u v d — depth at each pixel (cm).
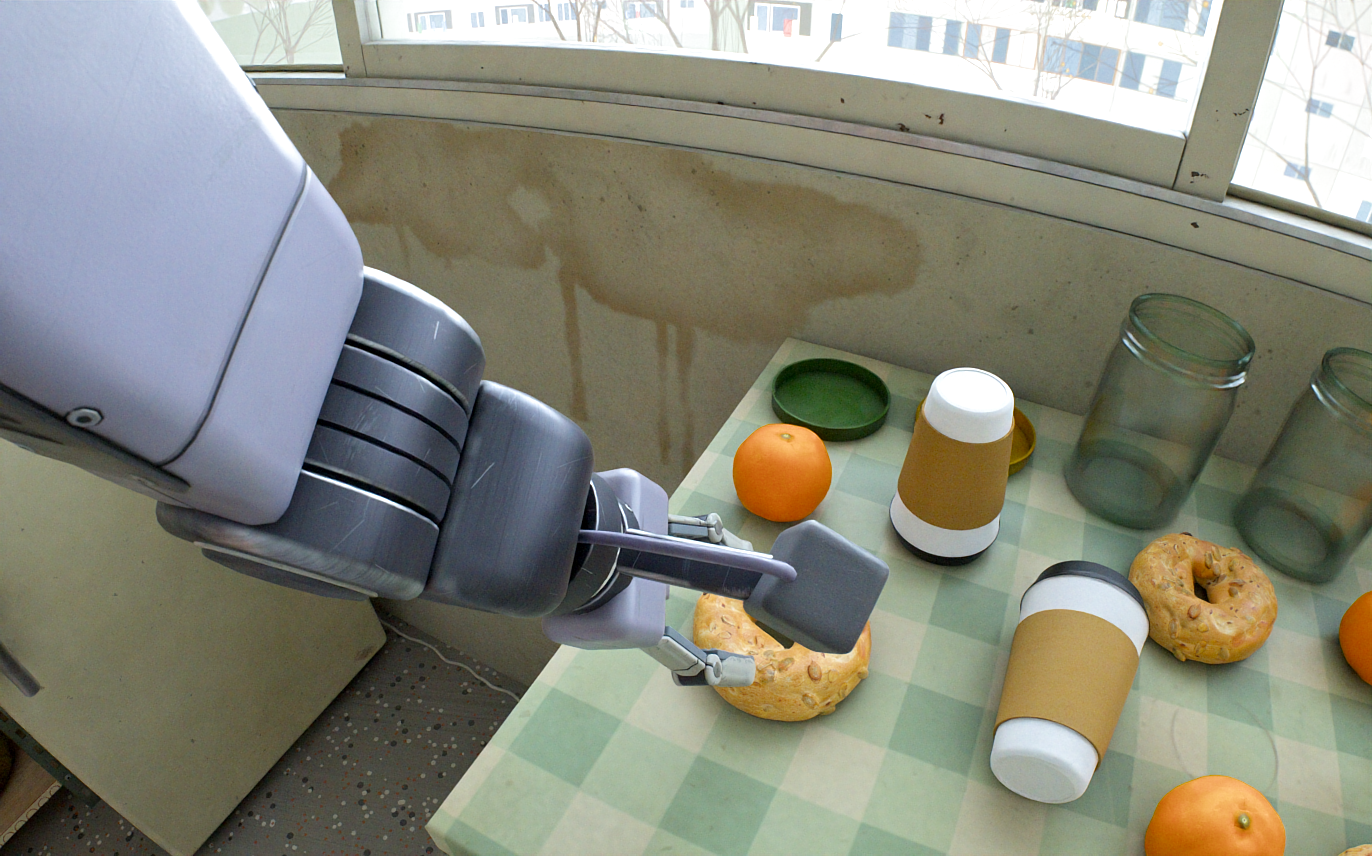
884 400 53.5
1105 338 49.4
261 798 109.6
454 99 65.3
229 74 7.4
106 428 7.0
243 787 104.3
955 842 28.7
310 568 12.1
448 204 72.1
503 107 63.4
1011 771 28.9
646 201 61.5
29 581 67.2
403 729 122.1
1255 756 30.1
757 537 43.5
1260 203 44.2
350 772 114.9
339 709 124.6
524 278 73.0
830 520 44.5
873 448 49.8
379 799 111.3
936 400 36.8
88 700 76.4
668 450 77.3
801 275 58.7
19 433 7.5
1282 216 42.6
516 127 63.8
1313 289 40.3
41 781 96.3
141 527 80.1
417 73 66.4
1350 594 37.4
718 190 57.8
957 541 39.5
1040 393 54.4
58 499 69.1
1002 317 52.6
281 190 8.8
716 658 27.5
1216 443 49.1
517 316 76.6
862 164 52.0
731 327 64.8
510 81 62.4
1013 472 47.2
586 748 32.9
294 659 110.1
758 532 43.9
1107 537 42.6
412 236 77.2
